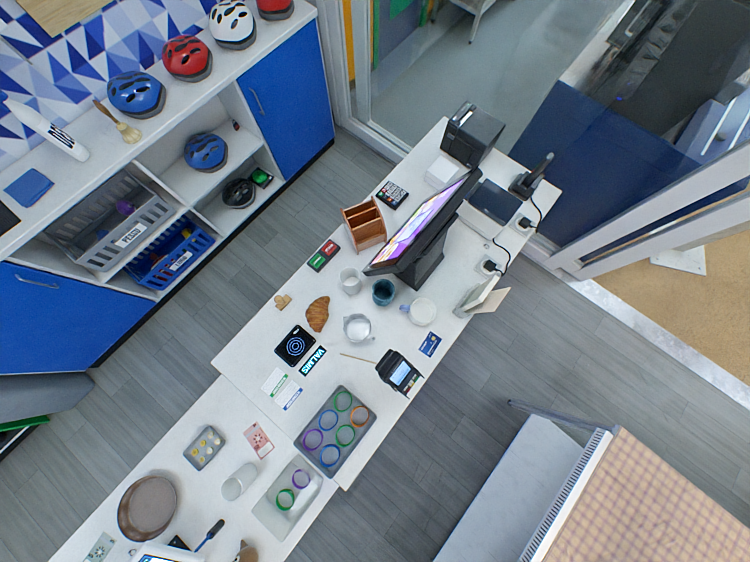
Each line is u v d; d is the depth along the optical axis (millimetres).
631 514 892
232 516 910
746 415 1743
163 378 1722
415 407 1711
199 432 973
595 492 906
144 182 1494
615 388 1768
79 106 1123
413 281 898
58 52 994
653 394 1764
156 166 1492
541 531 896
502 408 1721
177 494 923
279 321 933
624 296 1934
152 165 1473
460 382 1756
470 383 1756
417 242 626
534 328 1859
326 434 844
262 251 1961
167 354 1760
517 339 1837
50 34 945
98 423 1647
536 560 856
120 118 1140
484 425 1693
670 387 1778
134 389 1701
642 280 1969
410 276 879
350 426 834
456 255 1012
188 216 1853
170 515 901
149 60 1205
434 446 1656
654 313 1906
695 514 896
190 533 895
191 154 1442
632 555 863
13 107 868
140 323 1777
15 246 999
